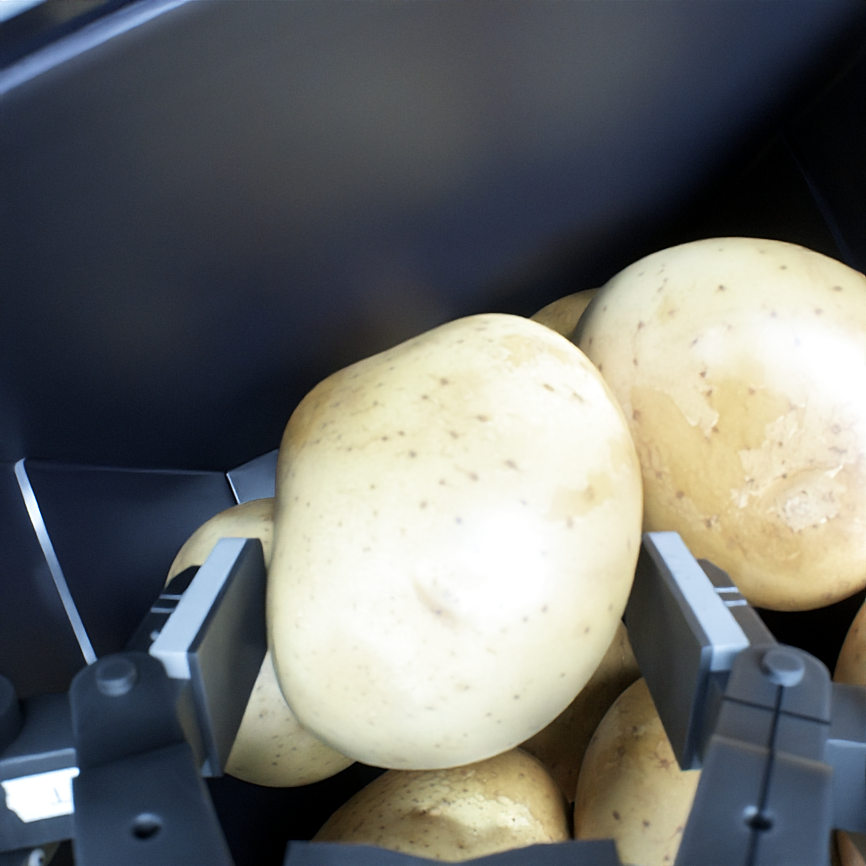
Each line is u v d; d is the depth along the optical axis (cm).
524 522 9.9
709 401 12.1
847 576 12.4
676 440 12.8
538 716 10.3
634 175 14.2
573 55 8.5
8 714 7.5
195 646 9.0
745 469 12.3
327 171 8.9
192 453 22.1
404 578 9.8
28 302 8.5
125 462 19.2
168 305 10.6
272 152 7.9
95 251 8.1
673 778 13.6
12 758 7.3
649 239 20.6
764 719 7.4
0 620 12.1
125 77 5.6
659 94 10.7
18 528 13.8
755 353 11.6
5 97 5.1
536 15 7.3
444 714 9.9
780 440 11.8
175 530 21.2
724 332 11.8
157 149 6.8
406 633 9.7
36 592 13.6
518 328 12.1
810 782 5.8
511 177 11.7
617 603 10.6
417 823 14.7
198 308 11.3
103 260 8.4
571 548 10.0
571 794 20.5
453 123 9.0
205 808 5.7
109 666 8.1
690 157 14.5
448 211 12.0
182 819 5.6
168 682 8.1
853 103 12.6
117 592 16.3
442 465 10.2
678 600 10.0
